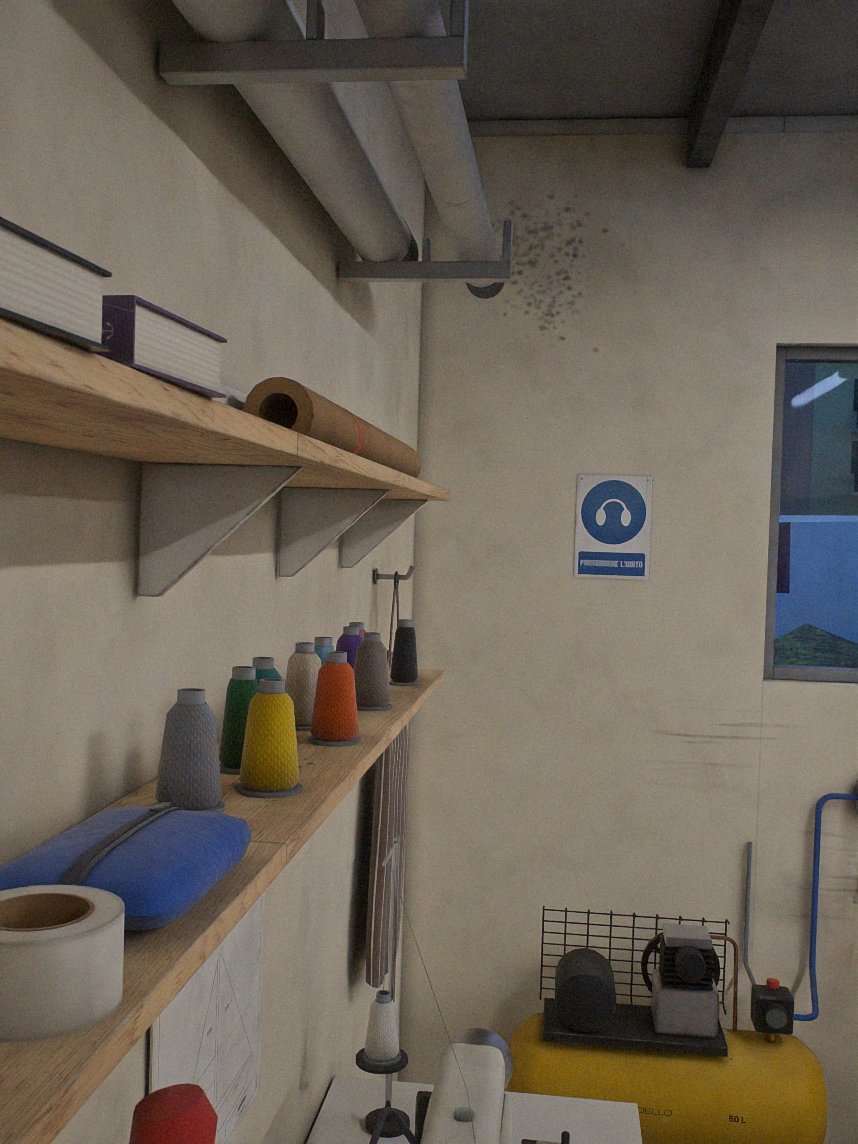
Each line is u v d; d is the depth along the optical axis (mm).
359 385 2152
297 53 1045
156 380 583
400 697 1709
